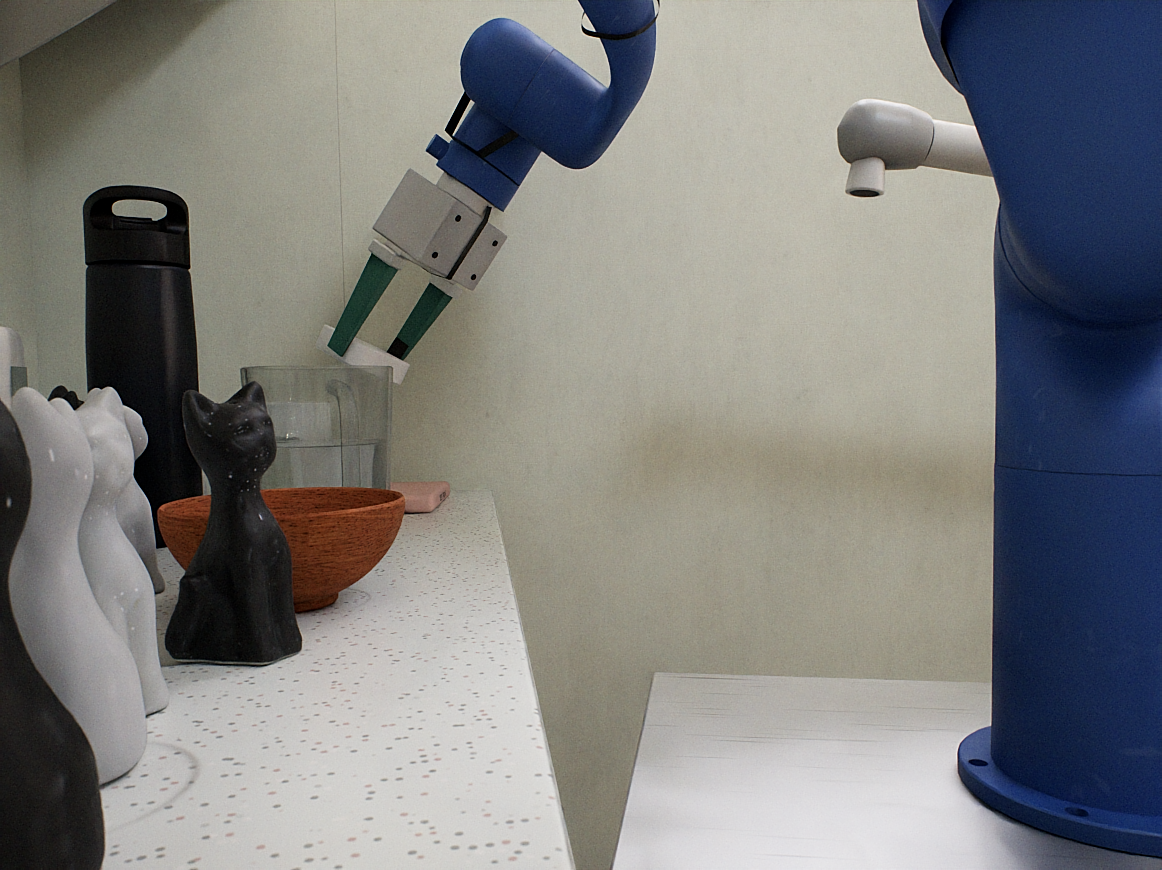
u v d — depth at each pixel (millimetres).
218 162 932
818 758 477
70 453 256
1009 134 338
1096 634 393
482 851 221
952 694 571
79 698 254
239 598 369
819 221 1022
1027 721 417
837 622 1050
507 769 268
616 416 1002
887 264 1035
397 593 496
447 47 956
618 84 706
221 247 936
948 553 1064
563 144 768
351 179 950
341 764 273
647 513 1013
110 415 322
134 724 267
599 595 1010
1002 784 421
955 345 1052
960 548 1066
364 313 837
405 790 255
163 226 659
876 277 1034
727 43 997
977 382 1058
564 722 1012
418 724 304
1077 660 398
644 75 719
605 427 1001
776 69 1006
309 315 952
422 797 251
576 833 1021
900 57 1024
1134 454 383
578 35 974
